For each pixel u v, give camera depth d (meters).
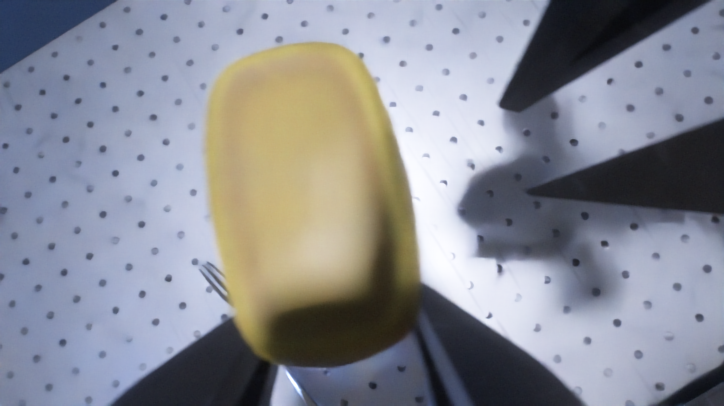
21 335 0.330
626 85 0.311
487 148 0.315
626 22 0.089
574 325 0.294
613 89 0.312
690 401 0.262
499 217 0.308
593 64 0.099
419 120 0.322
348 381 0.303
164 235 0.329
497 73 0.321
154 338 0.320
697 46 0.310
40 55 0.359
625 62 0.313
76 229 0.339
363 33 0.335
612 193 0.078
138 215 0.333
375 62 0.331
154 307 0.323
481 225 0.308
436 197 0.314
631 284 0.294
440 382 0.109
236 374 0.090
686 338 0.286
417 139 0.320
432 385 0.108
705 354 0.284
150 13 0.354
